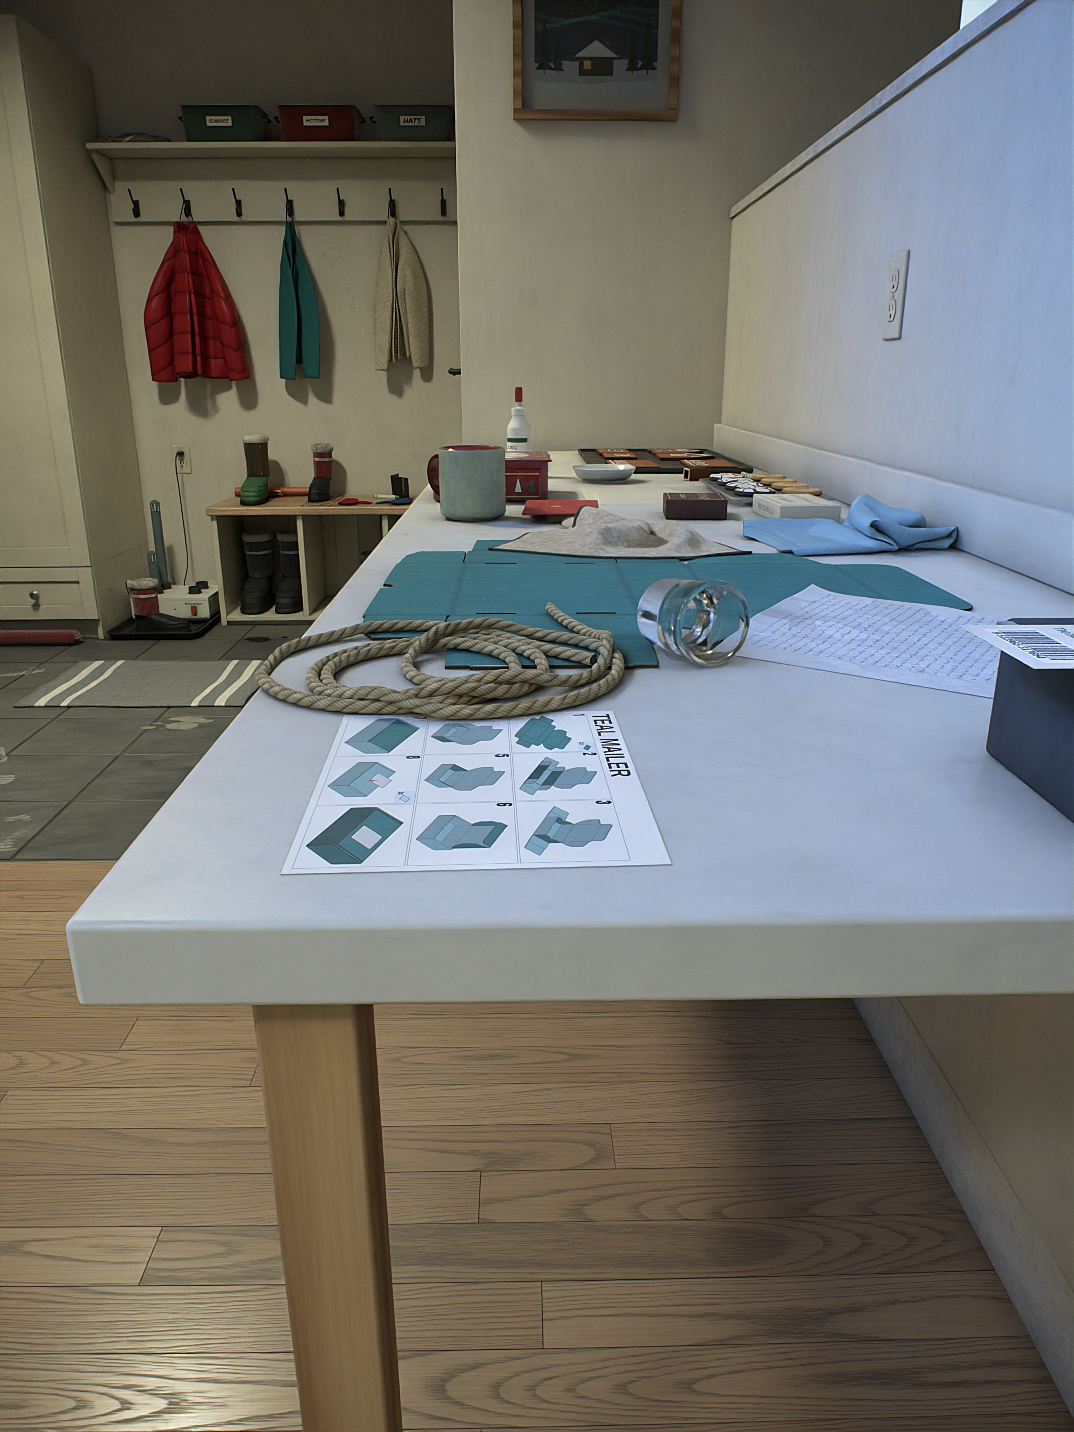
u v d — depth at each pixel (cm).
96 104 373.3
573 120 242.8
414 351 397.3
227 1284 110.2
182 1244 115.3
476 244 251.8
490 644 70.8
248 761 52.5
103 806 233.3
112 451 389.7
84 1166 126.7
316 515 415.1
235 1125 133.9
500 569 102.4
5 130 323.1
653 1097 139.3
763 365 220.3
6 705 304.3
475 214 249.5
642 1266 112.7
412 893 39.2
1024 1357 101.7
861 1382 99.3
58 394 349.8
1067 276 97.2
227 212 384.0
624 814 46.1
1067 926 37.9
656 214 250.4
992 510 107.7
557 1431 94.7
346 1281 46.6
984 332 115.0
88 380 367.8
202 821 45.5
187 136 360.9
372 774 50.7
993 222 112.4
